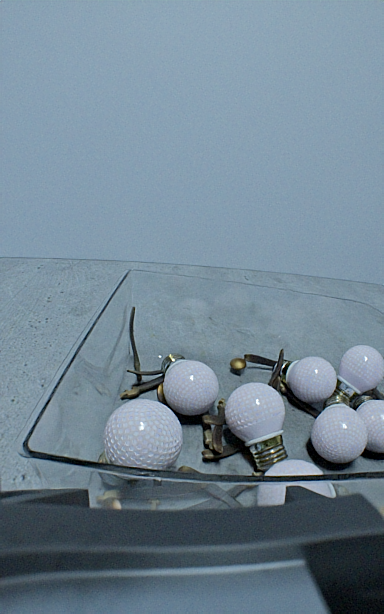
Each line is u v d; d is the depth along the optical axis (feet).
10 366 0.892
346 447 0.659
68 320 1.215
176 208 1.906
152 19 1.341
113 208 1.815
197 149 1.737
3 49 1.292
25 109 1.412
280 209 2.053
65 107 1.451
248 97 1.623
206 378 0.776
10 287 1.404
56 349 1.024
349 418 0.690
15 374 0.865
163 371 0.913
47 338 1.073
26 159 1.536
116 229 1.888
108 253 1.956
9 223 1.692
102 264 1.891
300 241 2.214
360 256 2.399
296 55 1.545
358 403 0.886
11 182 1.577
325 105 1.723
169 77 1.485
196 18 1.373
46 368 0.923
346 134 1.848
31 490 0.202
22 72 1.338
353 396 0.887
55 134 1.508
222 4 1.369
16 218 1.689
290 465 0.560
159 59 1.429
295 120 1.744
